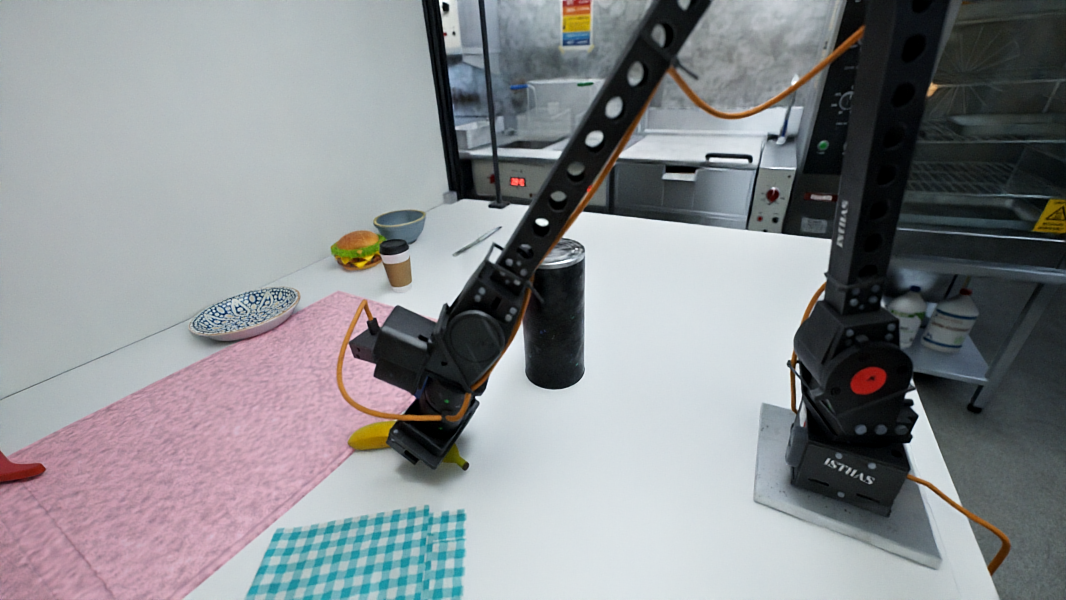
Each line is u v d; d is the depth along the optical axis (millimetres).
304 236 1124
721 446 558
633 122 365
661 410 620
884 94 314
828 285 415
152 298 865
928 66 306
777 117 2218
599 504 495
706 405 624
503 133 2697
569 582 423
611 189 2106
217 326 878
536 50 2741
